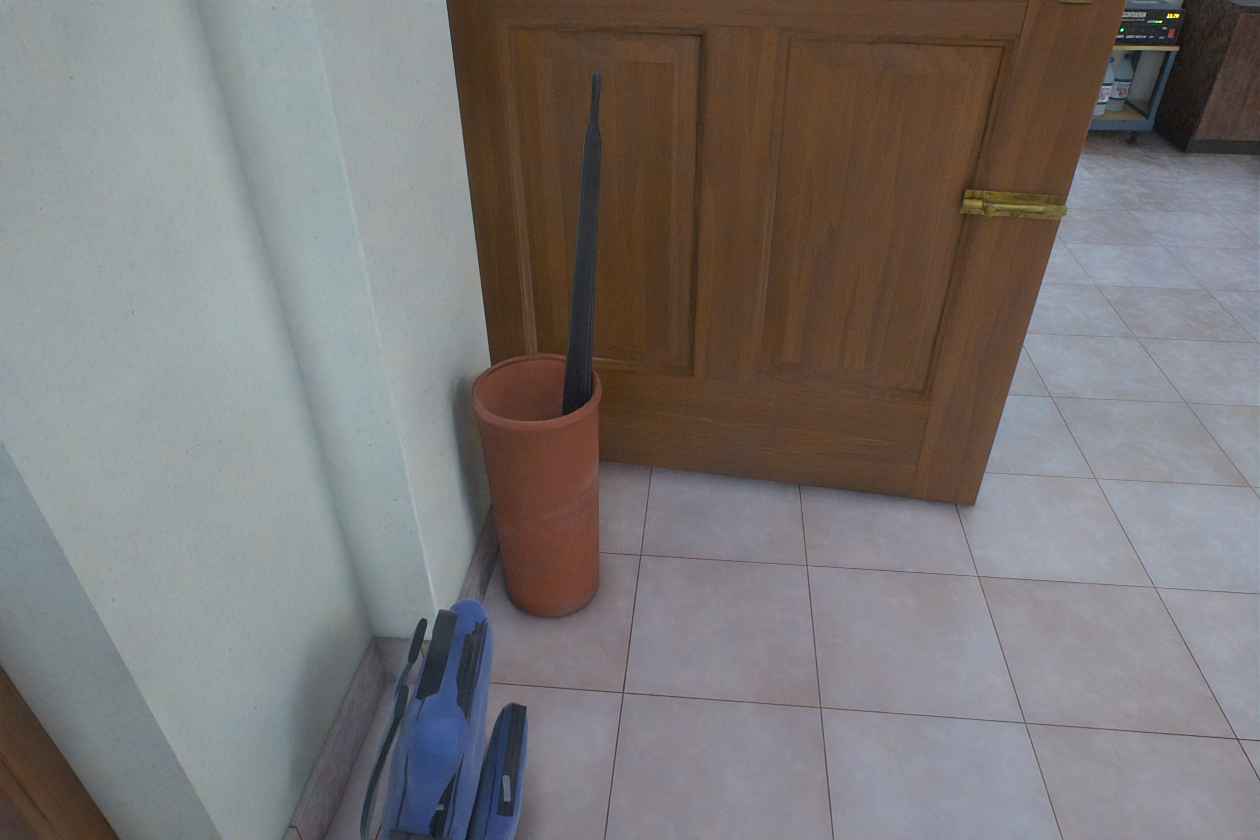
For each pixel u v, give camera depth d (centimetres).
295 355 100.2
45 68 61.2
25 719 77.8
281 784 102.5
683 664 136.7
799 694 132.0
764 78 128.3
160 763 82.2
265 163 86.6
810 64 126.3
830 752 123.8
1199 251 265.5
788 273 146.1
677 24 126.3
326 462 109.6
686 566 154.6
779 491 171.7
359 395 102.8
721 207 141.2
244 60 80.8
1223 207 295.2
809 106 129.6
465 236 129.3
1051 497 170.0
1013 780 120.2
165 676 78.8
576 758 123.1
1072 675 134.8
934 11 118.8
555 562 136.1
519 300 159.2
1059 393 200.5
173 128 75.9
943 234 137.3
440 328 119.5
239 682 91.8
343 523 115.8
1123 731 126.5
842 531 162.0
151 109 72.8
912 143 129.8
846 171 134.2
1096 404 196.8
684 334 157.8
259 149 85.8
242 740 93.0
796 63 127.1
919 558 156.1
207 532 84.4
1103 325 227.2
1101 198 302.4
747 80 128.9
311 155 85.7
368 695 126.2
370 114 91.8
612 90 134.0
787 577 152.3
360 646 124.7
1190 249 266.8
